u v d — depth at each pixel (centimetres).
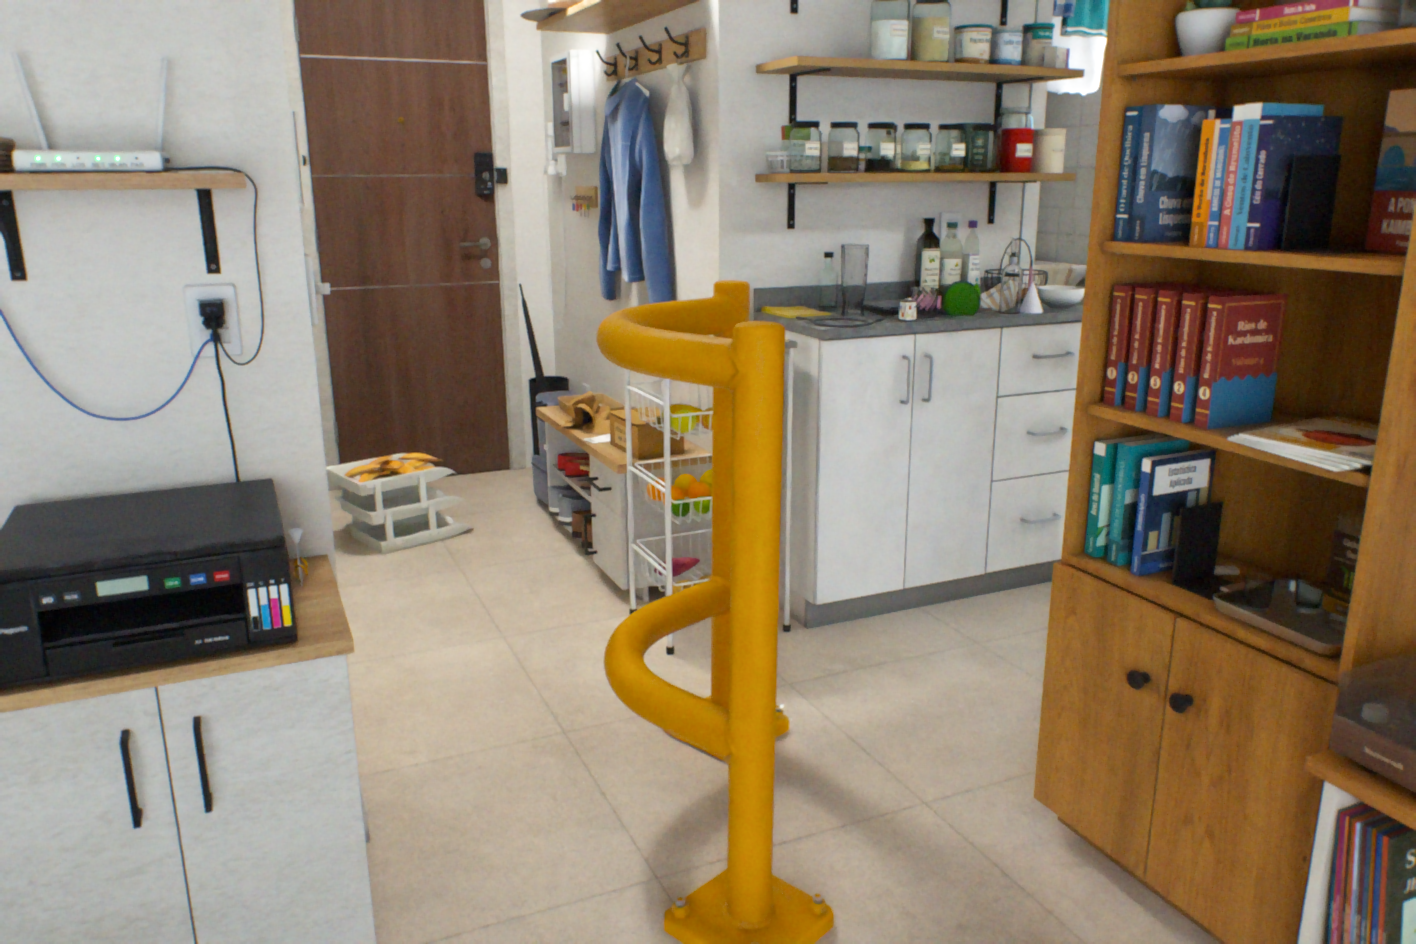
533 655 300.4
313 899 171.1
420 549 386.5
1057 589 204.4
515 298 472.6
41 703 146.7
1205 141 169.0
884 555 313.8
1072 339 323.6
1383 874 143.5
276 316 185.7
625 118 343.2
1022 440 325.0
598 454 337.4
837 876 205.0
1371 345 171.9
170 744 156.2
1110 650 193.3
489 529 408.2
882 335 297.4
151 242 175.2
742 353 161.2
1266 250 163.7
